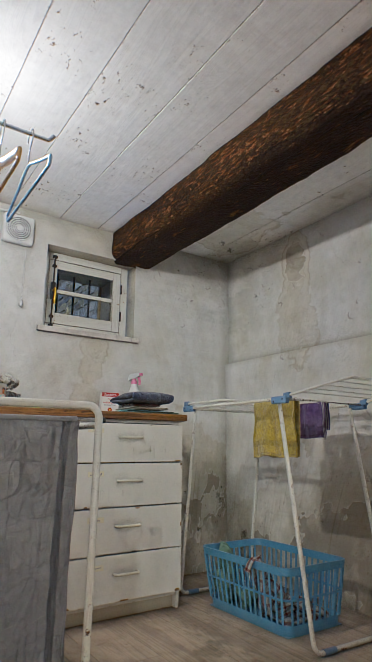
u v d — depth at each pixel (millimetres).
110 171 2338
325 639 1936
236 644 1870
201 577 2794
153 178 2394
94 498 1137
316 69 1709
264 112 1923
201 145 2132
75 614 2055
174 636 1940
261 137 1909
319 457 2550
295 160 1916
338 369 2523
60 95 1847
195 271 3313
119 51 1640
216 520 3037
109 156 2221
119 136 2078
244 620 2123
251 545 2708
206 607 2284
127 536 2188
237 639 1918
